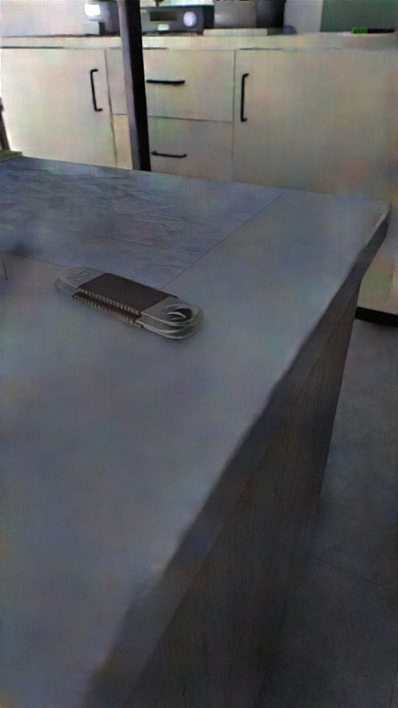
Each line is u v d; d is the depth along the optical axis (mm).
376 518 1100
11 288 424
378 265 1631
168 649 292
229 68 1534
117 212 590
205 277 437
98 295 379
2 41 1857
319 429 653
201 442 265
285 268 451
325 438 743
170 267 455
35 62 1850
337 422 1365
